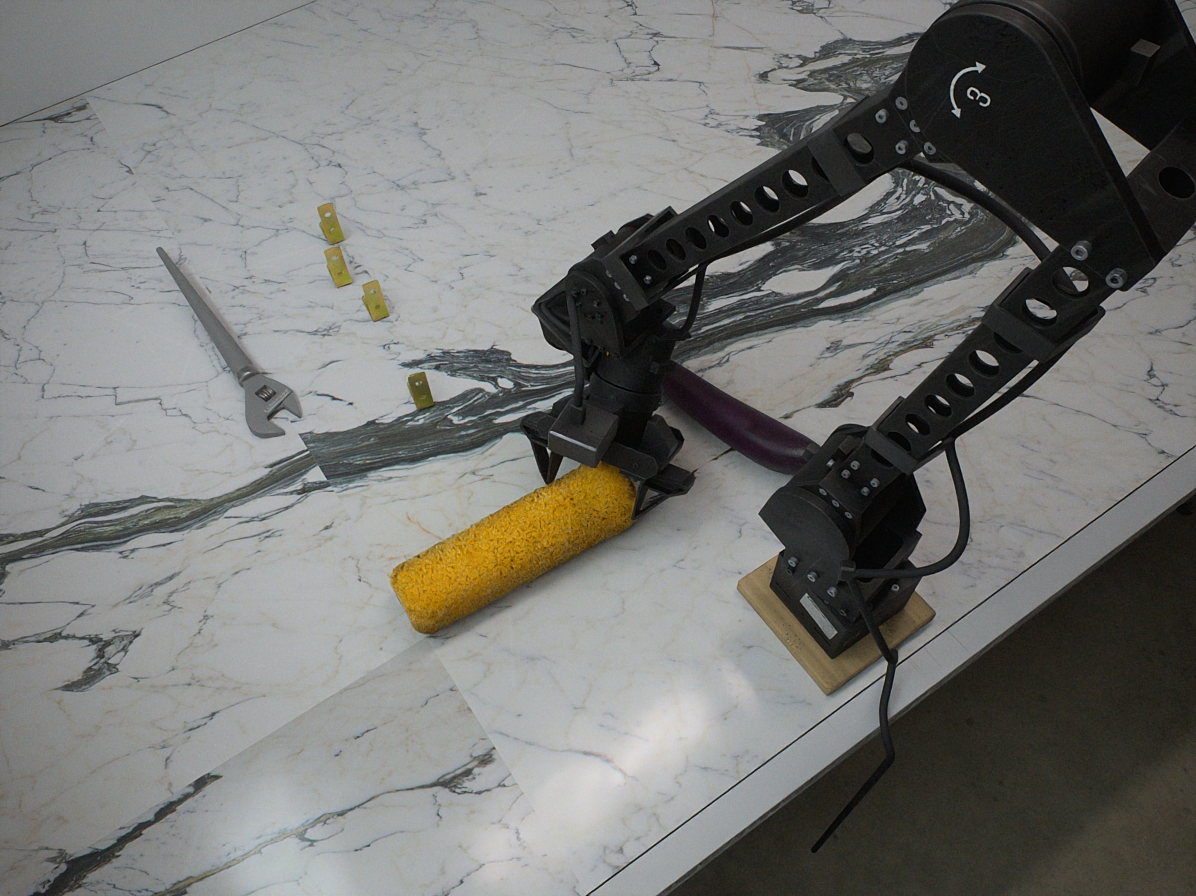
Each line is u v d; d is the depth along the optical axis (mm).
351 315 1084
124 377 1048
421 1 1382
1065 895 1420
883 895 1427
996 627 875
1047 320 529
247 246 1143
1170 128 439
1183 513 1732
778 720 834
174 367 1053
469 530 873
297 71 1309
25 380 1050
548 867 778
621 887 772
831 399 1006
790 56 1295
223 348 1032
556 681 858
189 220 1168
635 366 818
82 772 829
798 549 772
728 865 1454
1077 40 380
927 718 1559
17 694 867
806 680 852
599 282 744
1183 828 1463
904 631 856
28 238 1160
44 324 1090
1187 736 1533
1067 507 932
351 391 1029
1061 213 413
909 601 870
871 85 1259
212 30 1335
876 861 1451
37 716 856
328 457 987
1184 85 423
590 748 826
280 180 1200
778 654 865
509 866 780
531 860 781
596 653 870
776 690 848
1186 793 1489
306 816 804
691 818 803
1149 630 1625
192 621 898
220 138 1243
